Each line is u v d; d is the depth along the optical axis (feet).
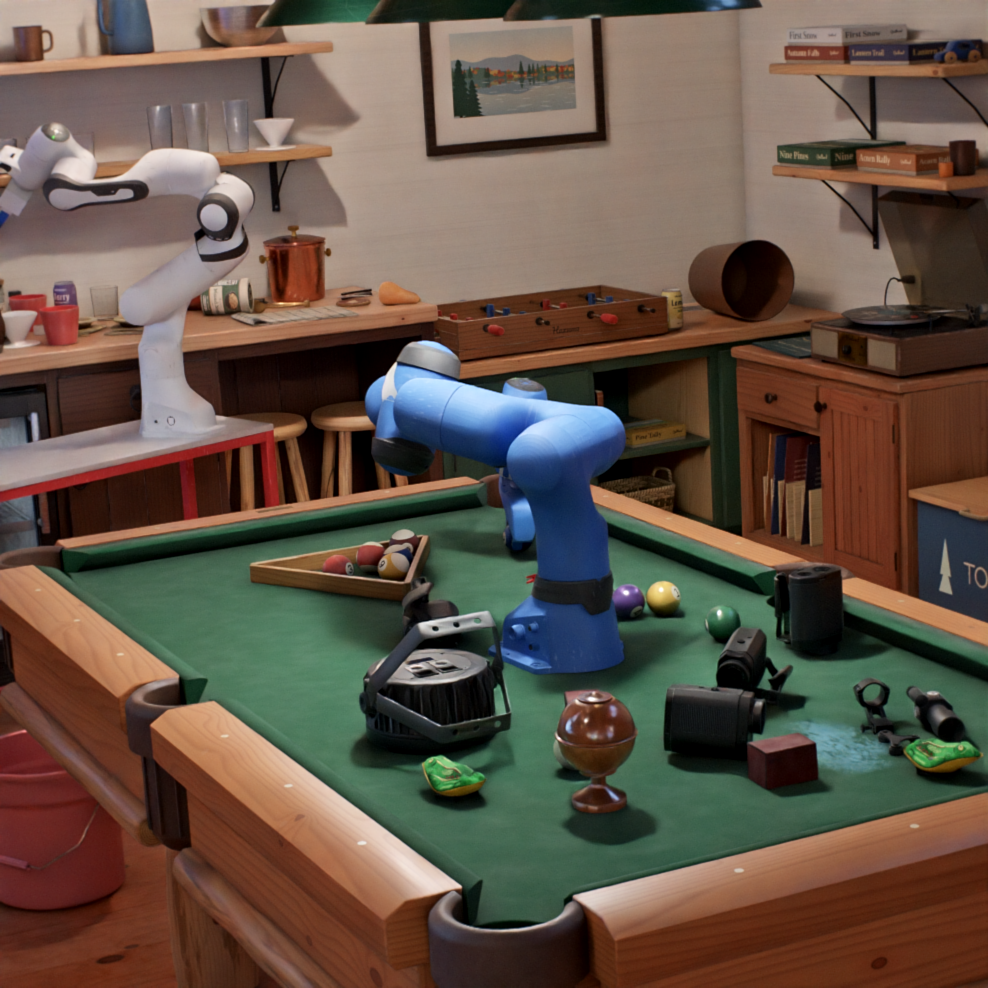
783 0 23.674
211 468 20.668
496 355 21.814
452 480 15.452
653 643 11.981
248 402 22.681
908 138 22.105
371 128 22.838
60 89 21.400
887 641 11.740
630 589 12.393
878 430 20.692
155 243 22.058
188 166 18.328
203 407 19.021
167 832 11.055
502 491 13.830
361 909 8.557
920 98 21.843
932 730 10.372
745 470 22.940
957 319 21.239
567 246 24.029
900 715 10.612
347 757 10.471
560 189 23.880
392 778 10.159
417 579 12.368
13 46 21.139
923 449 20.522
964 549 19.808
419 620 12.056
